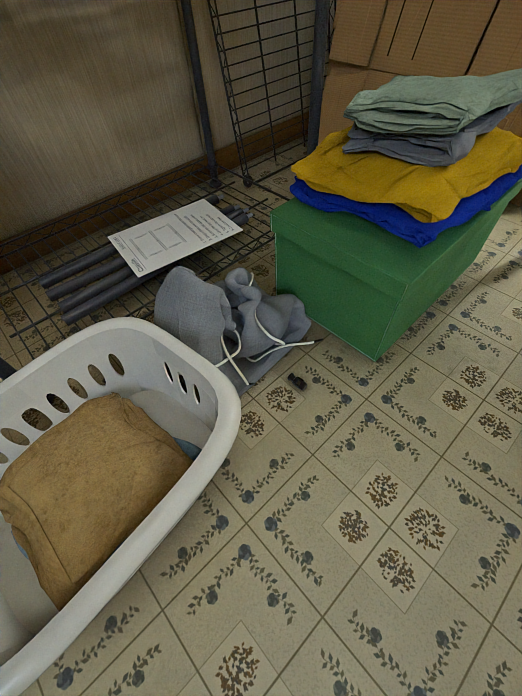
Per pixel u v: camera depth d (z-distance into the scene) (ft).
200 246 1.873
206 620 1.047
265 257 2.155
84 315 1.640
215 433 0.976
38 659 0.691
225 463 1.348
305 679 0.956
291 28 2.591
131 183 2.425
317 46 1.479
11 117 1.783
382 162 1.256
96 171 2.219
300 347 1.692
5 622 0.998
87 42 1.821
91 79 1.924
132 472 1.127
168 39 2.072
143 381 1.486
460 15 1.826
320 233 1.380
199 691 0.951
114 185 2.351
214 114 2.560
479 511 1.199
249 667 0.977
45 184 2.063
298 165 1.401
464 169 1.172
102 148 2.166
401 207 1.179
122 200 2.428
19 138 1.855
